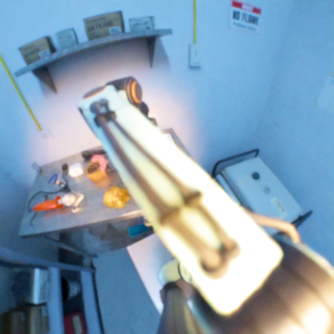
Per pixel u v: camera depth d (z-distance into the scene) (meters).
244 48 0.578
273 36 0.515
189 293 0.303
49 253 0.923
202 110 0.867
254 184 0.851
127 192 0.578
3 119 0.487
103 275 0.999
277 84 0.754
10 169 0.709
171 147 0.079
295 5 0.341
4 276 0.438
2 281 0.411
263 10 0.397
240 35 0.516
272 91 0.826
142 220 0.622
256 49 0.585
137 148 0.076
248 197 0.797
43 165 0.788
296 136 0.750
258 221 0.063
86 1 0.294
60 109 0.601
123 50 0.498
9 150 0.619
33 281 0.459
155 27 0.449
